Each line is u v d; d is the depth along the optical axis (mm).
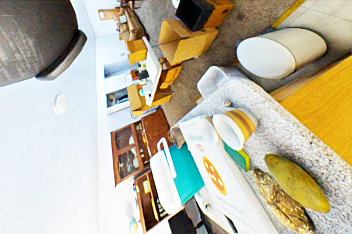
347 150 264
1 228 854
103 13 6054
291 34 687
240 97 391
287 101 345
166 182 673
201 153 608
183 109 2566
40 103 1494
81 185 2131
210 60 1580
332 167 234
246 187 414
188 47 1352
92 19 6555
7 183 948
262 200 384
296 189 248
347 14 616
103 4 6209
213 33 1354
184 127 739
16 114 1140
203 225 2569
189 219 2335
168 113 3537
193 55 1549
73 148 2100
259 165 372
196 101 2047
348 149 265
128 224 2539
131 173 2896
